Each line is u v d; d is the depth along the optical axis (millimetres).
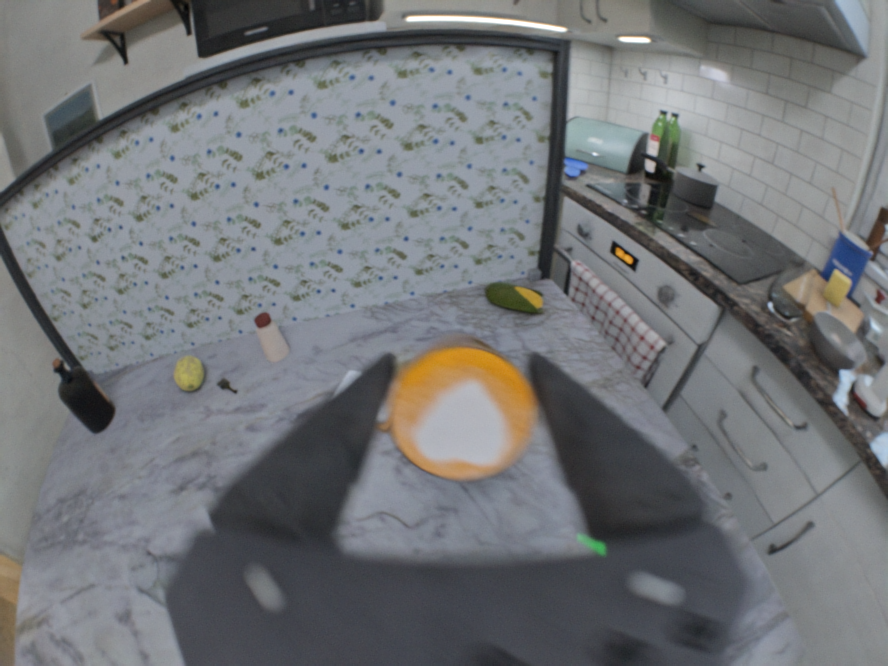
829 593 240
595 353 706
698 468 474
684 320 645
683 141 1001
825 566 274
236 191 585
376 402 151
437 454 176
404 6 674
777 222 727
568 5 895
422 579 55
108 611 261
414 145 639
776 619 230
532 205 801
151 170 483
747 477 525
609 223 831
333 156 608
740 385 546
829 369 349
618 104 1250
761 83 577
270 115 515
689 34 661
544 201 800
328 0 582
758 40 497
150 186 502
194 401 638
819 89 394
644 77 1034
